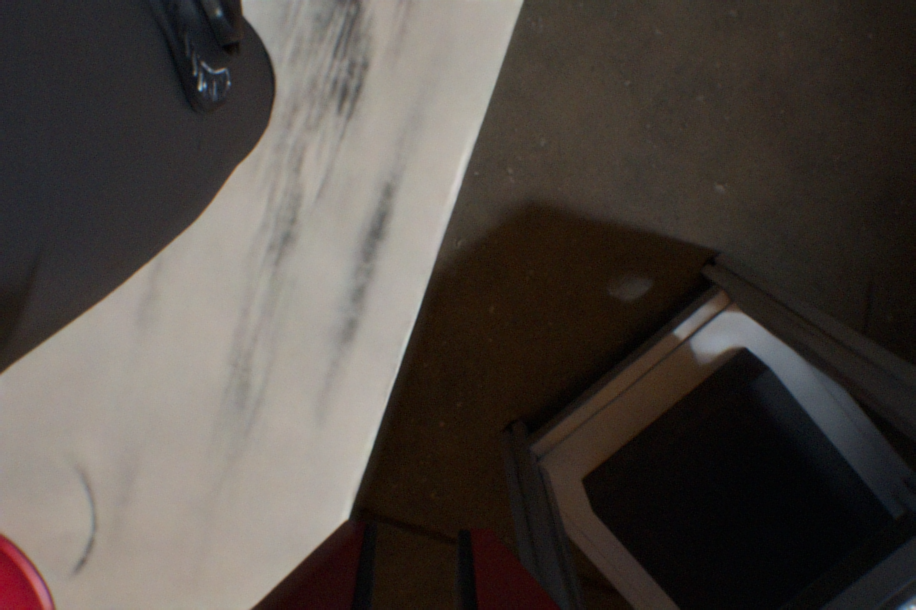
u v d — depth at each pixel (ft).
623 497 4.121
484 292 4.782
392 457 4.924
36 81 0.382
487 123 4.634
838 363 3.128
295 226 1.346
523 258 4.757
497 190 4.693
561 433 4.448
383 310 1.371
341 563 0.506
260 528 1.425
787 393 4.057
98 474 1.403
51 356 1.370
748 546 4.177
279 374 1.384
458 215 4.710
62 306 0.532
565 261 4.765
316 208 1.342
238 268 1.354
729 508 4.143
